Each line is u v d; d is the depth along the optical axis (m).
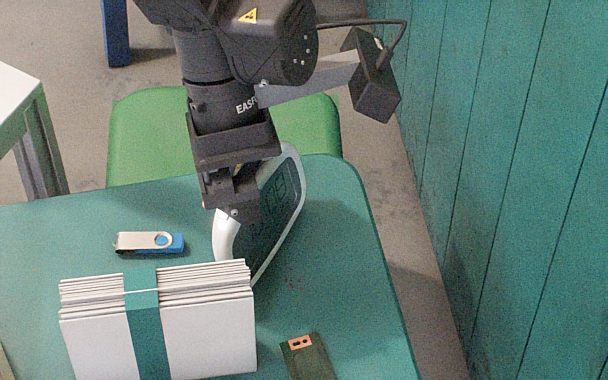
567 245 1.301
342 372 1.053
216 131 1.009
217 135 0.993
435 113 1.827
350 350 1.065
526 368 1.531
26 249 1.123
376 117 0.973
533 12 1.305
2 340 1.070
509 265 1.538
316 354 1.058
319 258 1.118
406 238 1.995
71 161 2.080
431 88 1.830
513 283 1.532
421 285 1.945
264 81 0.960
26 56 2.211
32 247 1.124
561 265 1.331
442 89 1.761
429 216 1.973
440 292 1.938
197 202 1.152
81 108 2.145
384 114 0.972
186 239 1.129
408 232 2.001
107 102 2.153
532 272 1.443
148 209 1.148
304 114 1.558
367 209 1.149
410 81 1.972
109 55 2.171
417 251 1.981
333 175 1.171
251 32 0.924
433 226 1.953
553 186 1.319
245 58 0.953
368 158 2.086
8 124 1.454
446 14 1.678
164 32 2.246
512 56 1.401
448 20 1.672
